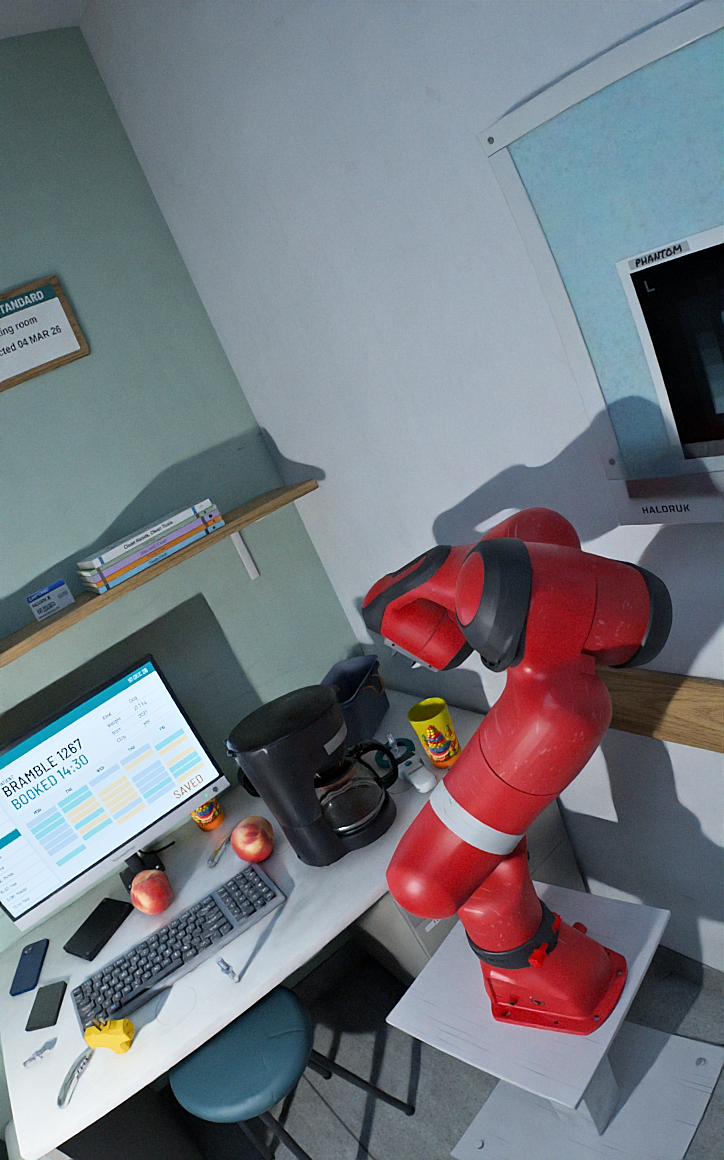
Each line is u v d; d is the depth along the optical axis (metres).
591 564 0.531
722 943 1.065
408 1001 0.869
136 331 1.260
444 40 0.576
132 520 1.292
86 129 1.130
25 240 1.098
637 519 0.706
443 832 0.635
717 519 0.619
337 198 0.862
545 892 0.964
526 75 0.541
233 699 1.448
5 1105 1.120
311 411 1.241
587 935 0.849
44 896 1.049
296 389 1.240
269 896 1.013
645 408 0.623
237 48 0.803
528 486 0.905
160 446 1.314
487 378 0.852
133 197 1.217
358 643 1.638
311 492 1.417
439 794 0.651
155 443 1.307
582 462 0.804
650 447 0.644
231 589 1.432
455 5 0.534
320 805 1.014
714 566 0.720
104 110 1.144
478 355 0.841
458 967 0.895
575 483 0.832
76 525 1.224
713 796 0.910
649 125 0.442
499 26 0.520
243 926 0.974
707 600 0.753
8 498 1.141
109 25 0.988
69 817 1.078
